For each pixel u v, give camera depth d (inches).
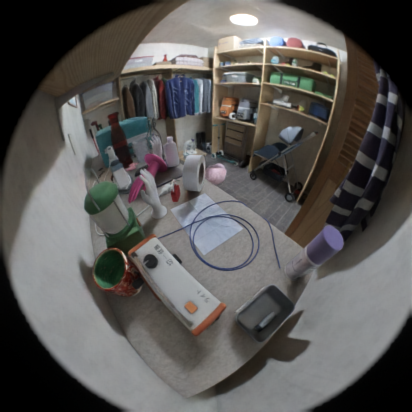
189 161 14.51
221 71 56.38
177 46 38.95
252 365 7.89
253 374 6.04
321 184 18.85
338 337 3.43
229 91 70.69
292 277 9.60
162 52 38.15
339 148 13.27
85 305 4.49
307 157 61.88
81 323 2.91
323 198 19.69
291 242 12.75
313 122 47.84
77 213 10.49
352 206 11.32
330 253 6.04
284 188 76.15
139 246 8.32
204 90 65.96
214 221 14.37
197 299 6.36
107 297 7.78
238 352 6.05
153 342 6.09
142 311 7.75
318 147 53.62
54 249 4.17
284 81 37.25
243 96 66.95
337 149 13.66
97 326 4.07
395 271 2.07
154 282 6.59
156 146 19.86
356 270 7.05
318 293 11.32
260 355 9.11
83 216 12.07
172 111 58.14
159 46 32.69
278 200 68.16
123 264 9.45
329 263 14.09
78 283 5.26
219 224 14.12
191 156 15.01
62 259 4.71
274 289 8.42
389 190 5.46
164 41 29.72
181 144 103.11
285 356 6.11
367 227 8.54
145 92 44.19
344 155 13.08
